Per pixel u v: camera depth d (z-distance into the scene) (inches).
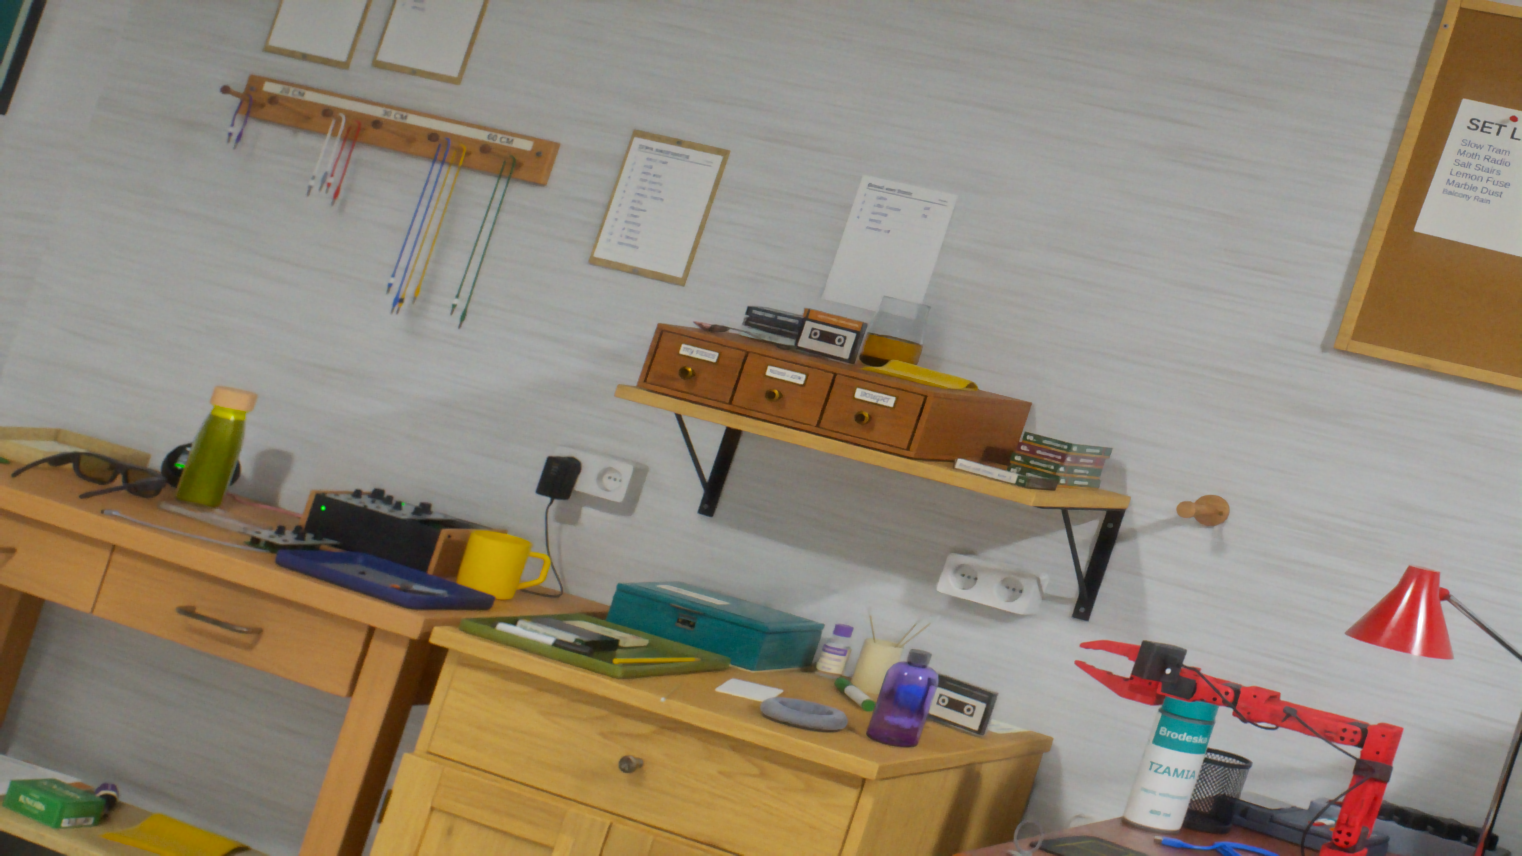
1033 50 151.35
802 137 155.31
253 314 166.07
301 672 140.02
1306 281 143.80
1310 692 140.04
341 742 138.90
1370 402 141.54
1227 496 143.29
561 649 133.48
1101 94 149.53
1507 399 139.14
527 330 159.32
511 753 133.95
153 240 169.55
